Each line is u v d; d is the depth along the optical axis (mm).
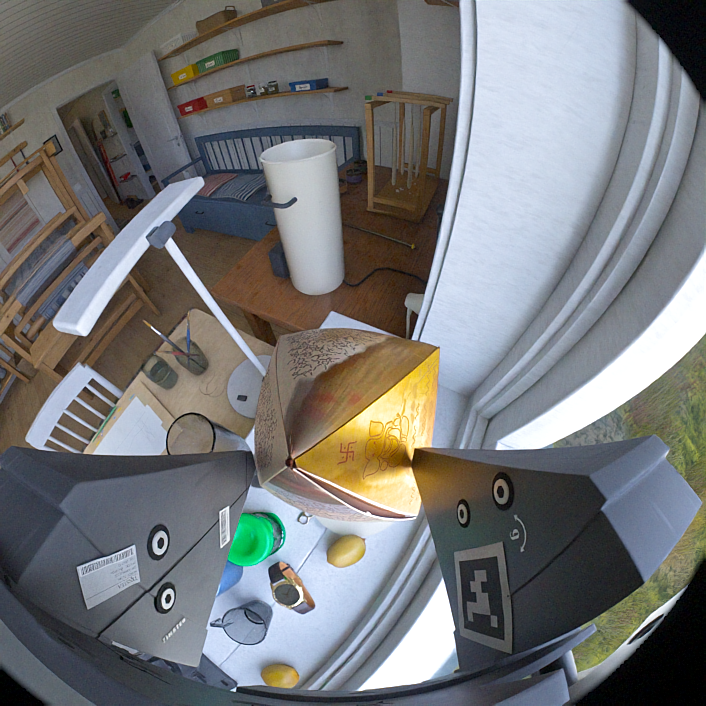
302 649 202
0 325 1038
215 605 252
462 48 96
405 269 689
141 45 1393
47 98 1124
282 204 441
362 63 1149
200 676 151
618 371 105
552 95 80
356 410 84
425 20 503
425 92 781
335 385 89
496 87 103
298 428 75
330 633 217
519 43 66
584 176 104
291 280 695
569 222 138
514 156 134
